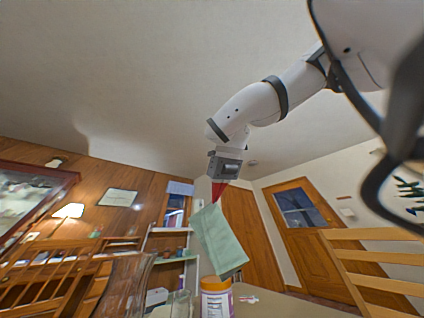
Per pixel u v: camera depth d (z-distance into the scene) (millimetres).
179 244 1990
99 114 1377
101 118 1424
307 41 902
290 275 1888
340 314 317
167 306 357
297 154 2240
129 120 1462
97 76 1052
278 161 2442
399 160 53
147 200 2142
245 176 3042
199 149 2009
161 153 2071
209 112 1402
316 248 1817
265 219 2583
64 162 1694
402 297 1203
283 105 208
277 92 190
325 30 110
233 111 213
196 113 1408
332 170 2118
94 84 1107
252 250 1918
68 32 823
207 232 255
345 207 1792
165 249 1839
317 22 109
